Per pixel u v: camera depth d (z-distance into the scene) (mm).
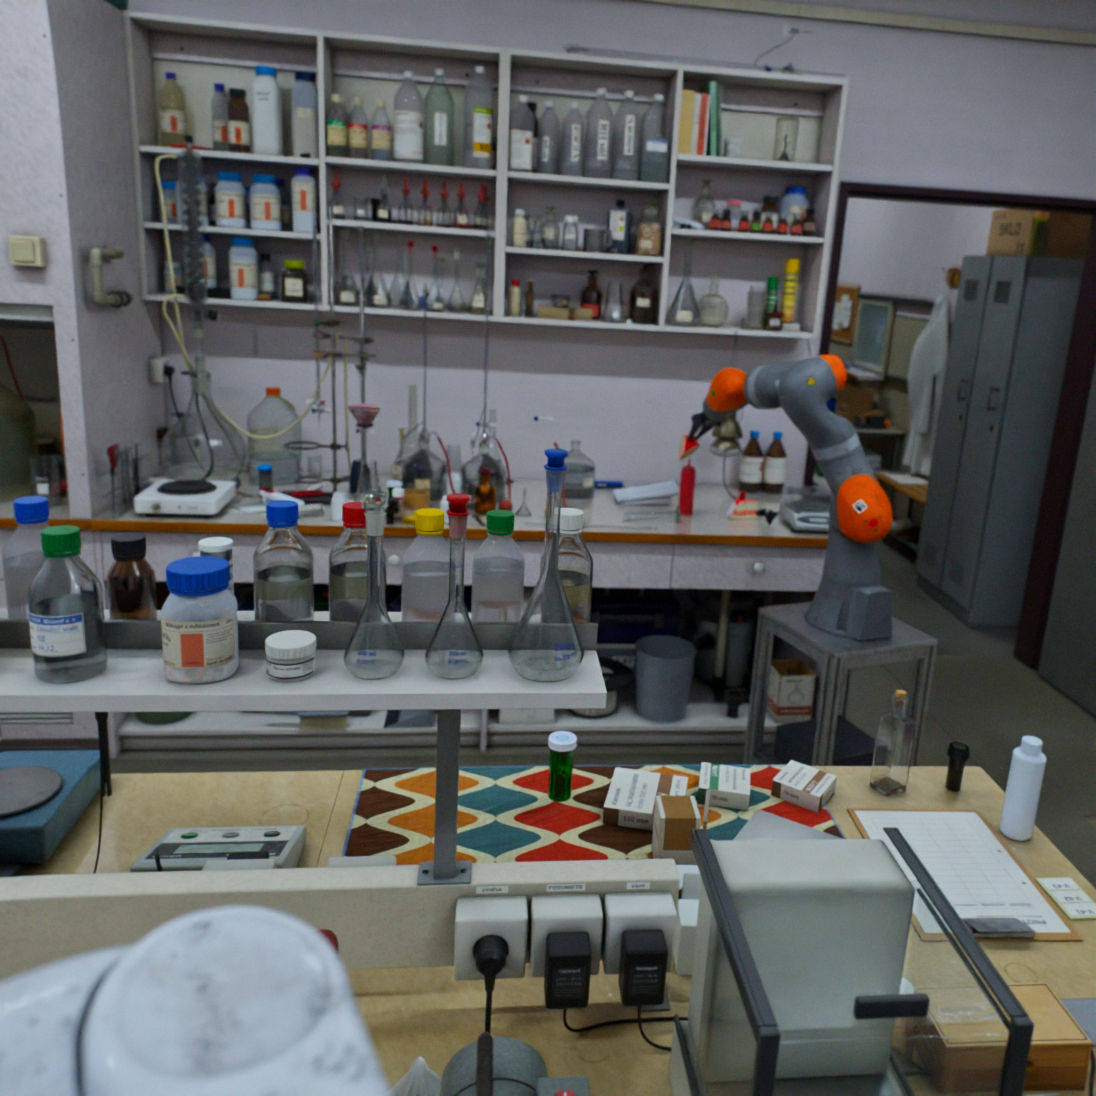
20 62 2625
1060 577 4160
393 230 3553
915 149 3710
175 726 3215
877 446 7047
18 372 3442
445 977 1205
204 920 404
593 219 3629
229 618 943
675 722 3443
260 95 3230
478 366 3716
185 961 385
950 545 5011
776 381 2864
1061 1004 1143
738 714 3537
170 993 372
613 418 3834
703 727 3431
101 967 383
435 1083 1008
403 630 1043
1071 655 4079
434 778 1641
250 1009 374
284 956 399
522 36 3440
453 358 3697
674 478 3930
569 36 3459
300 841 1409
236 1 3304
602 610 3669
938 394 6010
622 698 3600
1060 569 4161
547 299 3683
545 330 3712
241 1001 376
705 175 3638
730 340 3811
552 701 970
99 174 2939
